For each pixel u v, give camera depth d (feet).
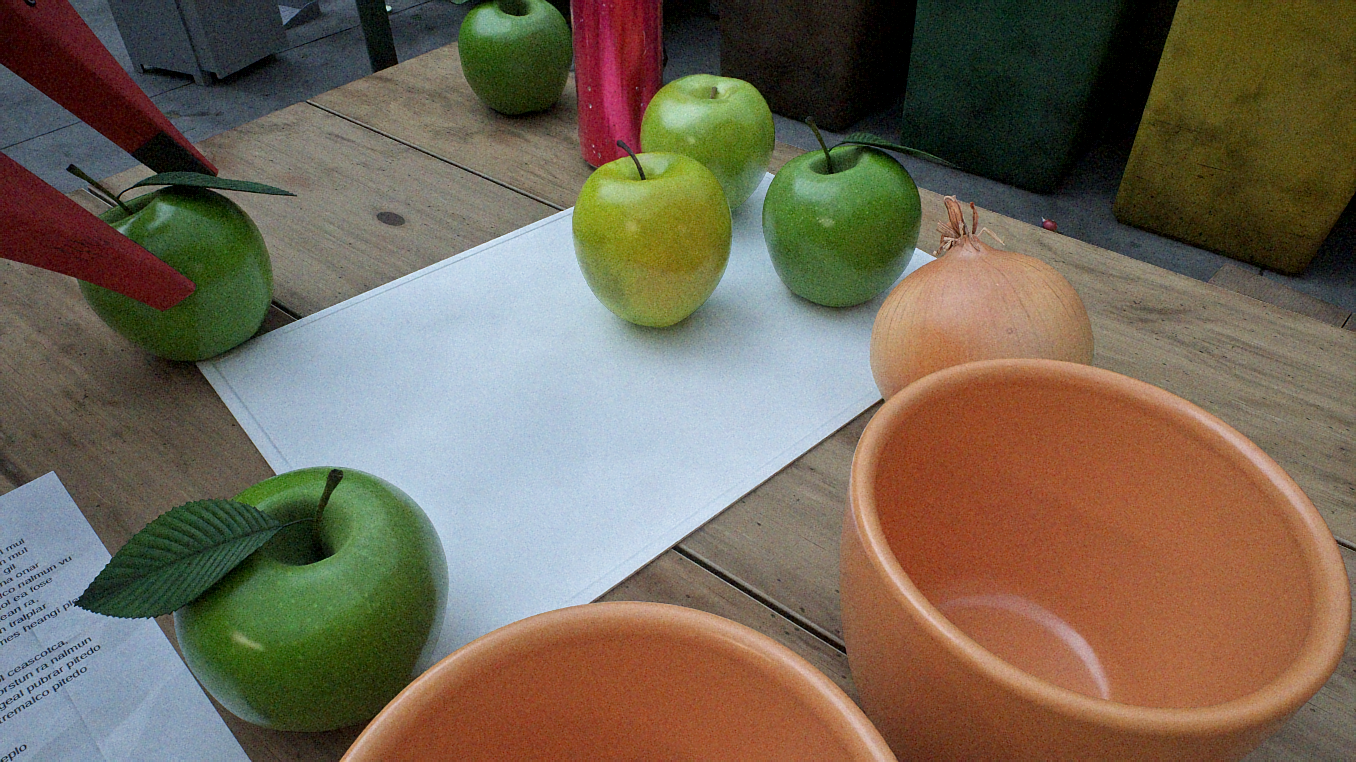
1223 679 0.780
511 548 1.089
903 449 0.862
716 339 1.405
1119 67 7.012
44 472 1.182
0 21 1.132
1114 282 1.548
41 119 7.743
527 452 1.213
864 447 0.776
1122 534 0.917
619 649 0.662
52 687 0.947
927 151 7.254
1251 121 5.683
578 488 1.165
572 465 1.196
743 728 0.685
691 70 8.702
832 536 1.116
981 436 0.914
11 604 1.025
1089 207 6.786
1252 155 5.791
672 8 10.045
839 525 1.130
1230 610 0.801
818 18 7.134
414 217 1.685
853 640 0.786
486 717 0.656
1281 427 1.275
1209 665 0.811
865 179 1.323
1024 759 0.655
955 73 6.735
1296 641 0.674
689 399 1.298
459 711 0.629
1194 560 0.850
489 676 0.632
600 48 1.636
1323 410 1.304
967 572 1.010
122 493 1.156
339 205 1.715
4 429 1.243
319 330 1.411
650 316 1.337
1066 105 6.388
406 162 1.850
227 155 1.866
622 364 1.356
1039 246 1.633
